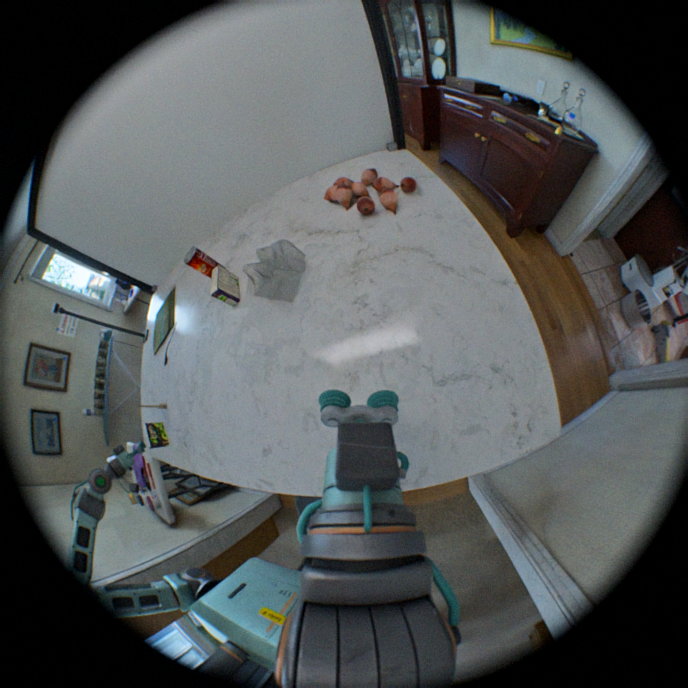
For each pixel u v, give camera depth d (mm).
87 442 543
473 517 689
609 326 594
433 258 295
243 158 351
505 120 400
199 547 376
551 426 176
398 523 63
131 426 1123
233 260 458
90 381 773
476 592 414
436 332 268
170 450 391
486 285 259
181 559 263
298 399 305
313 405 295
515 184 686
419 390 257
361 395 278
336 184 368
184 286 538
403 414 255
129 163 159
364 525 58
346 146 397
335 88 212
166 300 565
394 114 283
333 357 305
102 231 260
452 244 291
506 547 268
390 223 336
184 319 481
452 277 278
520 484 478
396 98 234
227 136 265
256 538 777
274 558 902
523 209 742
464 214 296
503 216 1046
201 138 234
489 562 512
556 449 524
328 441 275
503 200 877
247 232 476
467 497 746
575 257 781
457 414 233
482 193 1140
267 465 292
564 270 814
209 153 288
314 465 271
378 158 412
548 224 803
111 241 322
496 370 229
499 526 355
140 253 462
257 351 352
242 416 330
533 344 215
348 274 333
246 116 231
